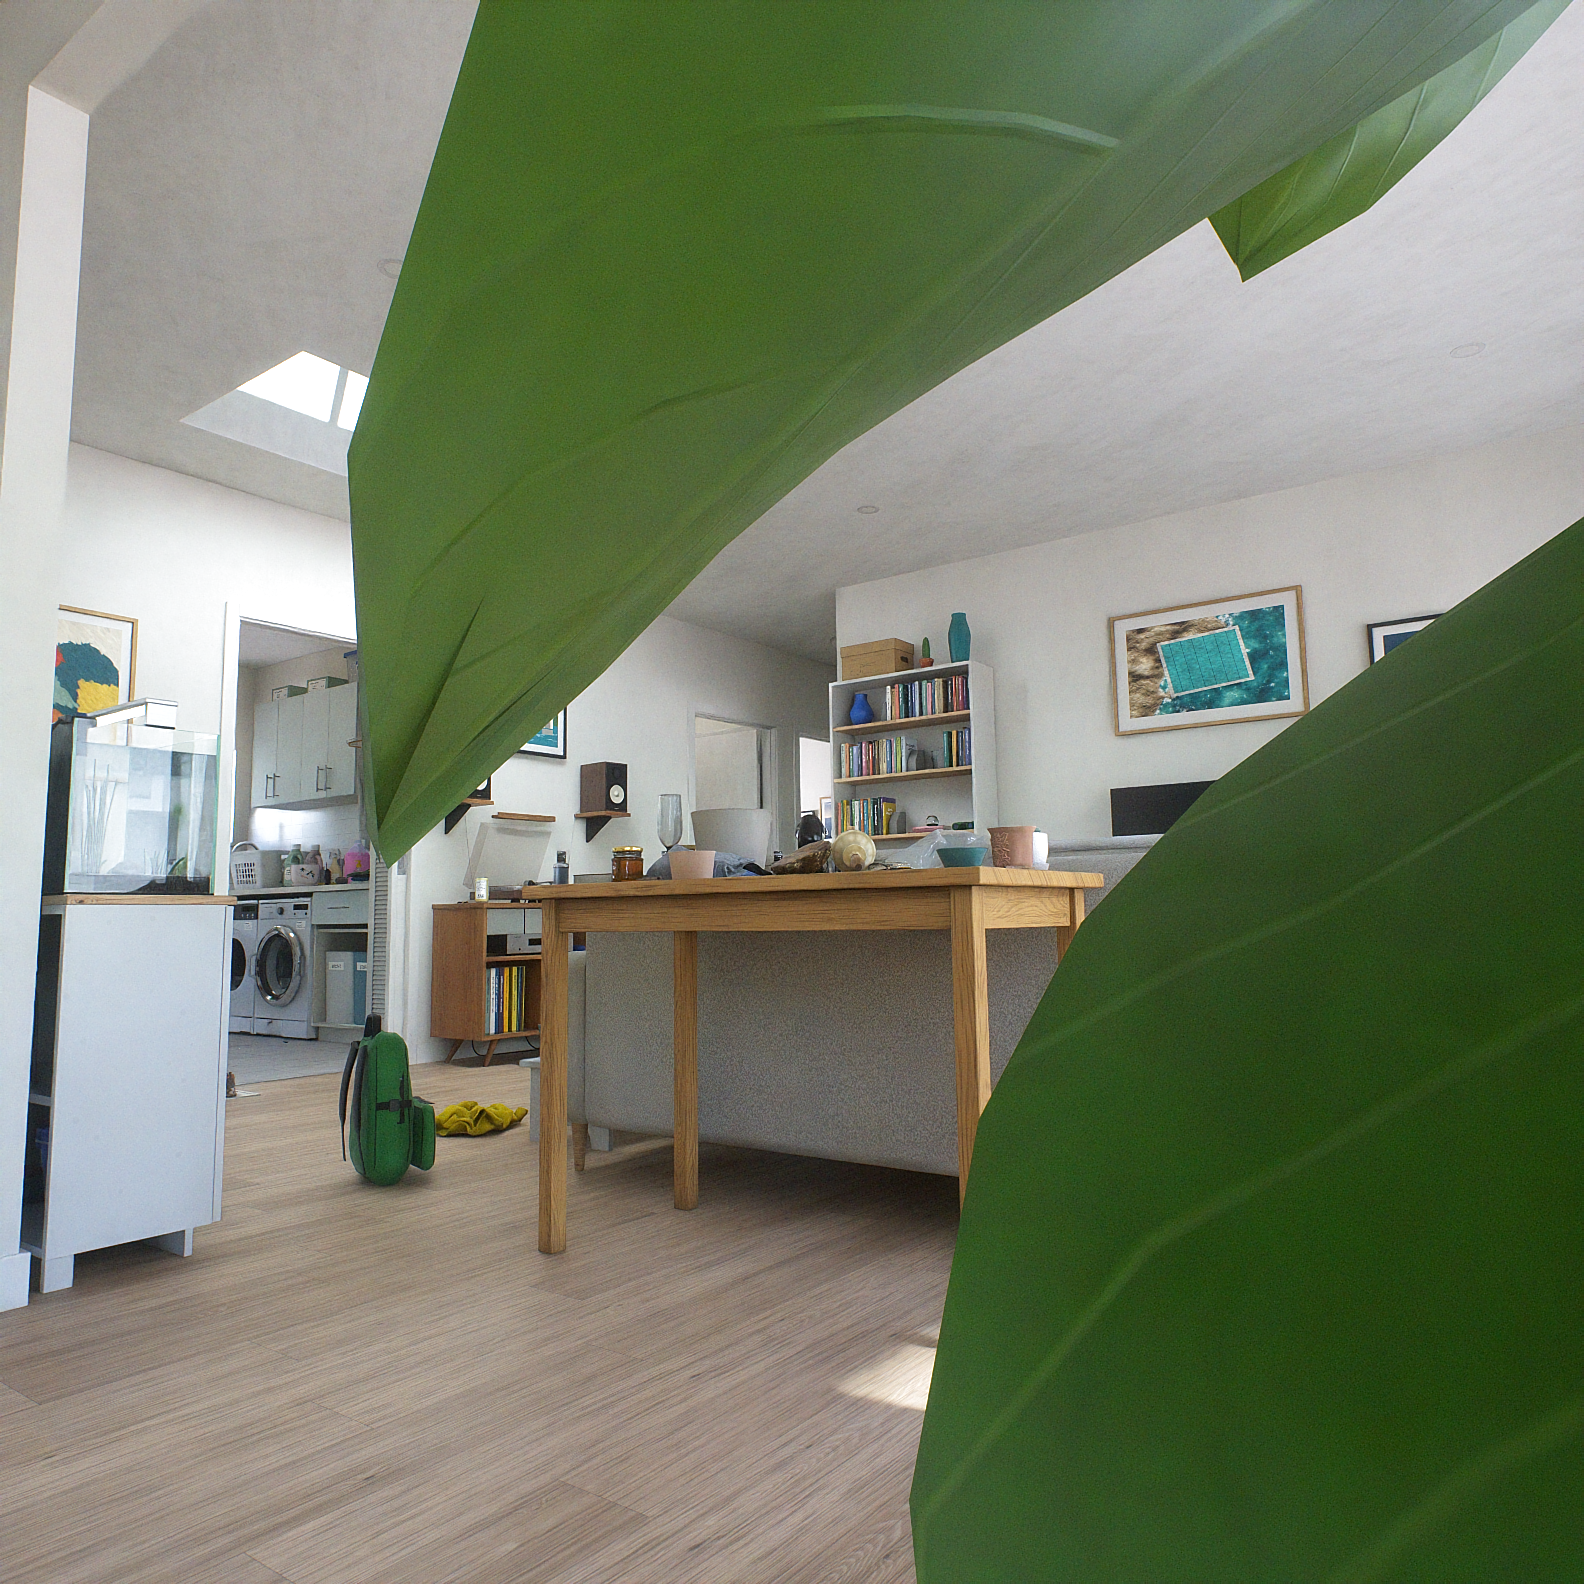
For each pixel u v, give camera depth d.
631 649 7.081
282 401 4.776
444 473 0.090
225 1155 3.430
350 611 5.531
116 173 2.965
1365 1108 0.105
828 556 6.193
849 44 0.087
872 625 6.626
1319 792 0.157
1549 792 0.121
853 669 6.387
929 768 6.275
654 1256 2.332
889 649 6.254
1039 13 0.099
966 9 0.093
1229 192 0.184
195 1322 1.983
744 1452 1.469
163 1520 1.322
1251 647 5.311
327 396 4.947
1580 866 0.109
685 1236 2.477
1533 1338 0.078
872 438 4.676
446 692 0.113
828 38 0.085
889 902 1.956
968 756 5.917
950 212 0.114
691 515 0.122
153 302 3.579
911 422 4.530
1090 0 0.103
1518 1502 0.072
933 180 0.107
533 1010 5.765
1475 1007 0.106
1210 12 0.117
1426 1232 0.092
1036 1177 0.128
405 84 2.666
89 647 4.551
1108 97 0.117
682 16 0.075
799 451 0.141
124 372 4.026
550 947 2.437
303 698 7.608
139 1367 1.784
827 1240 2.429
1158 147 0.136
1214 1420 0.092
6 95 2.343
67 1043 2.220
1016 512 5.560
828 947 2.637
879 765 6.250
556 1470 1.428
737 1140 2.755
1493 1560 0.071
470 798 5.714
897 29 0.089
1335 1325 0.091
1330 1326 0.092
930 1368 1.733
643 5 0.073
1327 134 0.181
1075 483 5.197
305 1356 1.819
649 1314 1.989
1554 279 3.568
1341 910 0.132
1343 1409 0.086
